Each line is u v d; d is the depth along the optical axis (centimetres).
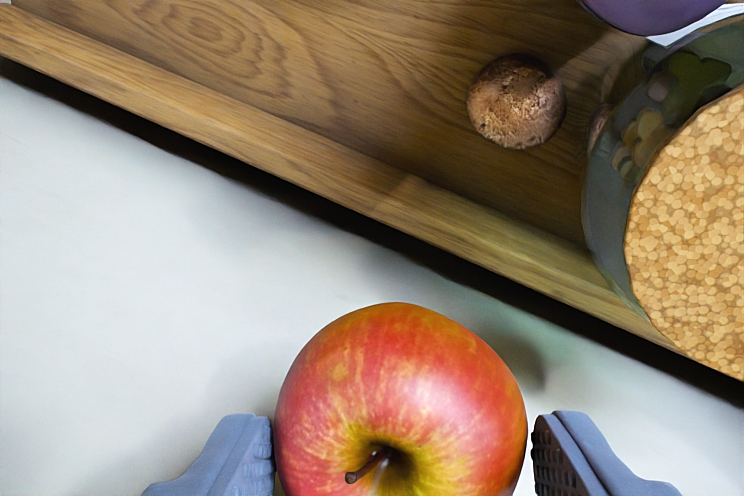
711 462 25.1
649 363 30.8
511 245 29.3
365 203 30.2
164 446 17.3
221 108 33.2
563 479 11.1
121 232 26.0
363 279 29.1
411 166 33.9
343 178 30.2
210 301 23.8
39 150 30.0
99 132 34.0
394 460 12.7
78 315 20.8
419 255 33.3
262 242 29.1
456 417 11.6
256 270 26.8
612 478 10.1
